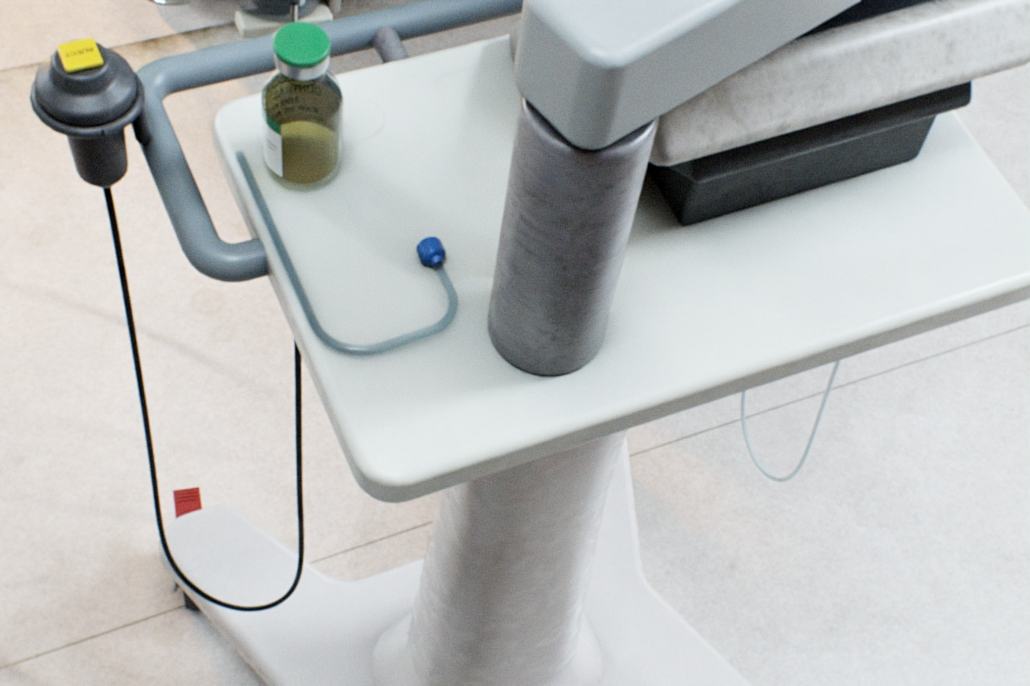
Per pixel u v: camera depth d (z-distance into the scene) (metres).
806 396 2.175
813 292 1.048
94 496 1.985
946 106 1.057
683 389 0.999
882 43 0.996
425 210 1.053
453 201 1.060
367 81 1.111
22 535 1.948
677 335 1.018
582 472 1.329
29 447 2.014
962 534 2.081
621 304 1.027
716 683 1.745
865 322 1.039
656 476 2.082
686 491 2.074
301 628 1.732
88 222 2.214
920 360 2.228
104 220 2.218
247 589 1.750
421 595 1.568
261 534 1.788
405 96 1.107
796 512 2.074
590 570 1.537
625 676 1.739
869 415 2.169
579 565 1.488
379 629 1.740
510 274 0.930
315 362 0.984
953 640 1.997
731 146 0.983
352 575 1.961
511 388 0.983
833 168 1.085
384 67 1.120
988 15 1.018
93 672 1.863
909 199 1.101
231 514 1.798
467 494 1.342
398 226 1.044
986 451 2.156
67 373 2.078
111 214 1.125
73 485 1.991
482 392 0.980
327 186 1.056
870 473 2.118
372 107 1.098
